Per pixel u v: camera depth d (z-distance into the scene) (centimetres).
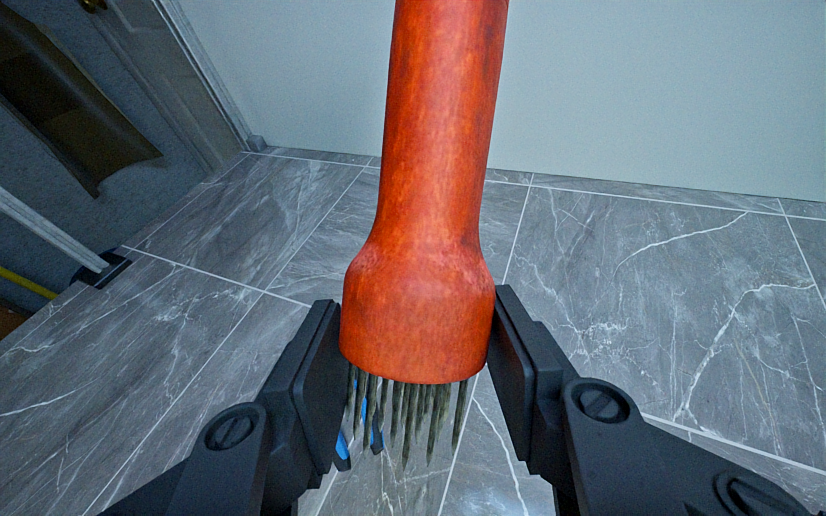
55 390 38.5
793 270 34.7
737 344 30.6
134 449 32.5
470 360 7.8
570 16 35.9
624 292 35.9
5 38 99.8
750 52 32.6
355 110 56.7
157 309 44.7
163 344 40.6
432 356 7.3
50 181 116.5
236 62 58.8
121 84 128.7
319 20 47.1
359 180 58.4
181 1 53.7
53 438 34.5
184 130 148.3
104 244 135.0
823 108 33.6
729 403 27.6
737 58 33.3
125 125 121.5
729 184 42.5
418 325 7.2
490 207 48.4
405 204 7.8
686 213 42.0
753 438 25.8
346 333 8.2
